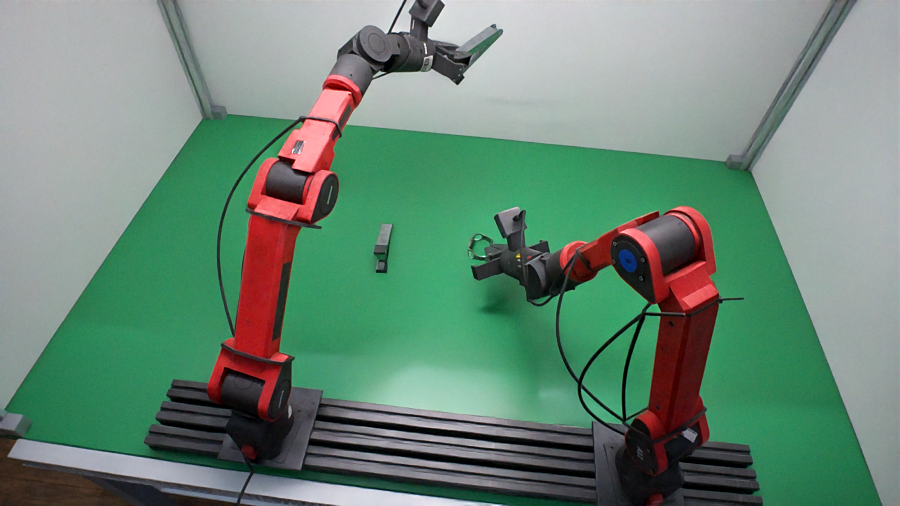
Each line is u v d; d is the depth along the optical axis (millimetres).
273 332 663
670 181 1241
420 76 1207
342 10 1101
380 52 759
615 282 1036
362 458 766
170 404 807
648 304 552
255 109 1330
